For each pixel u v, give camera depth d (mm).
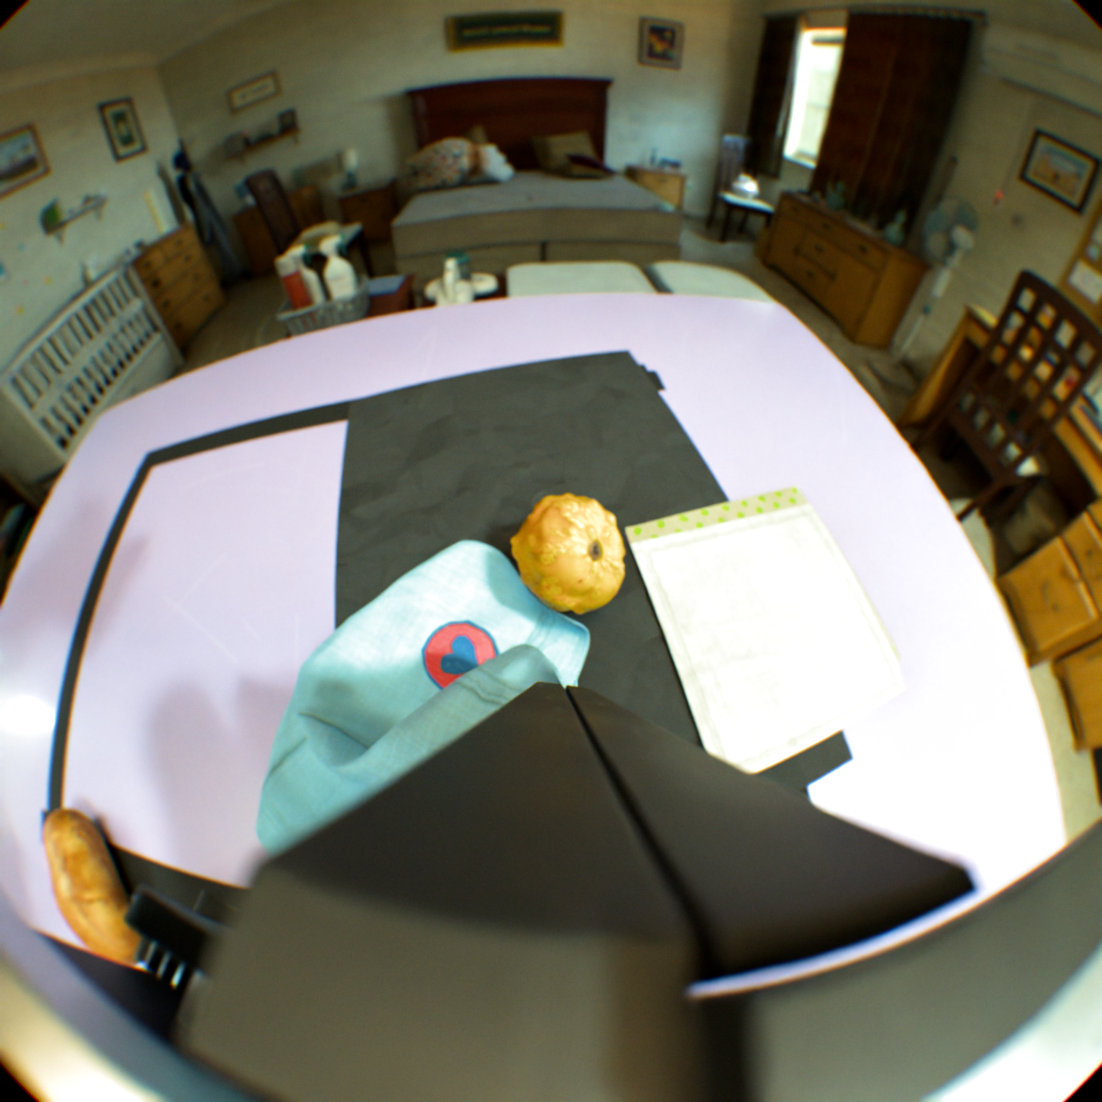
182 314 2122
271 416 364
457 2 1391
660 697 219
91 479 339
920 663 218
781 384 382
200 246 2126
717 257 2712
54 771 153
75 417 1218
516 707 63
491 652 227
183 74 1088
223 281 2891
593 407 351
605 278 1191
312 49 1455
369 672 214
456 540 277
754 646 230
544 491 299
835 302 2082
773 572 257
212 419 373
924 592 248
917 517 288
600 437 330
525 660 119
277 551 274
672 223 1949
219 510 298
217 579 261
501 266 2118
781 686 216
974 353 1154
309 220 2675
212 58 1105
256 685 219
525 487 301
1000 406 874
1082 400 715
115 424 403
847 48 985
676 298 486
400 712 208
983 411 1019
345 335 448
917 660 219
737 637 234
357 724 187
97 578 258
